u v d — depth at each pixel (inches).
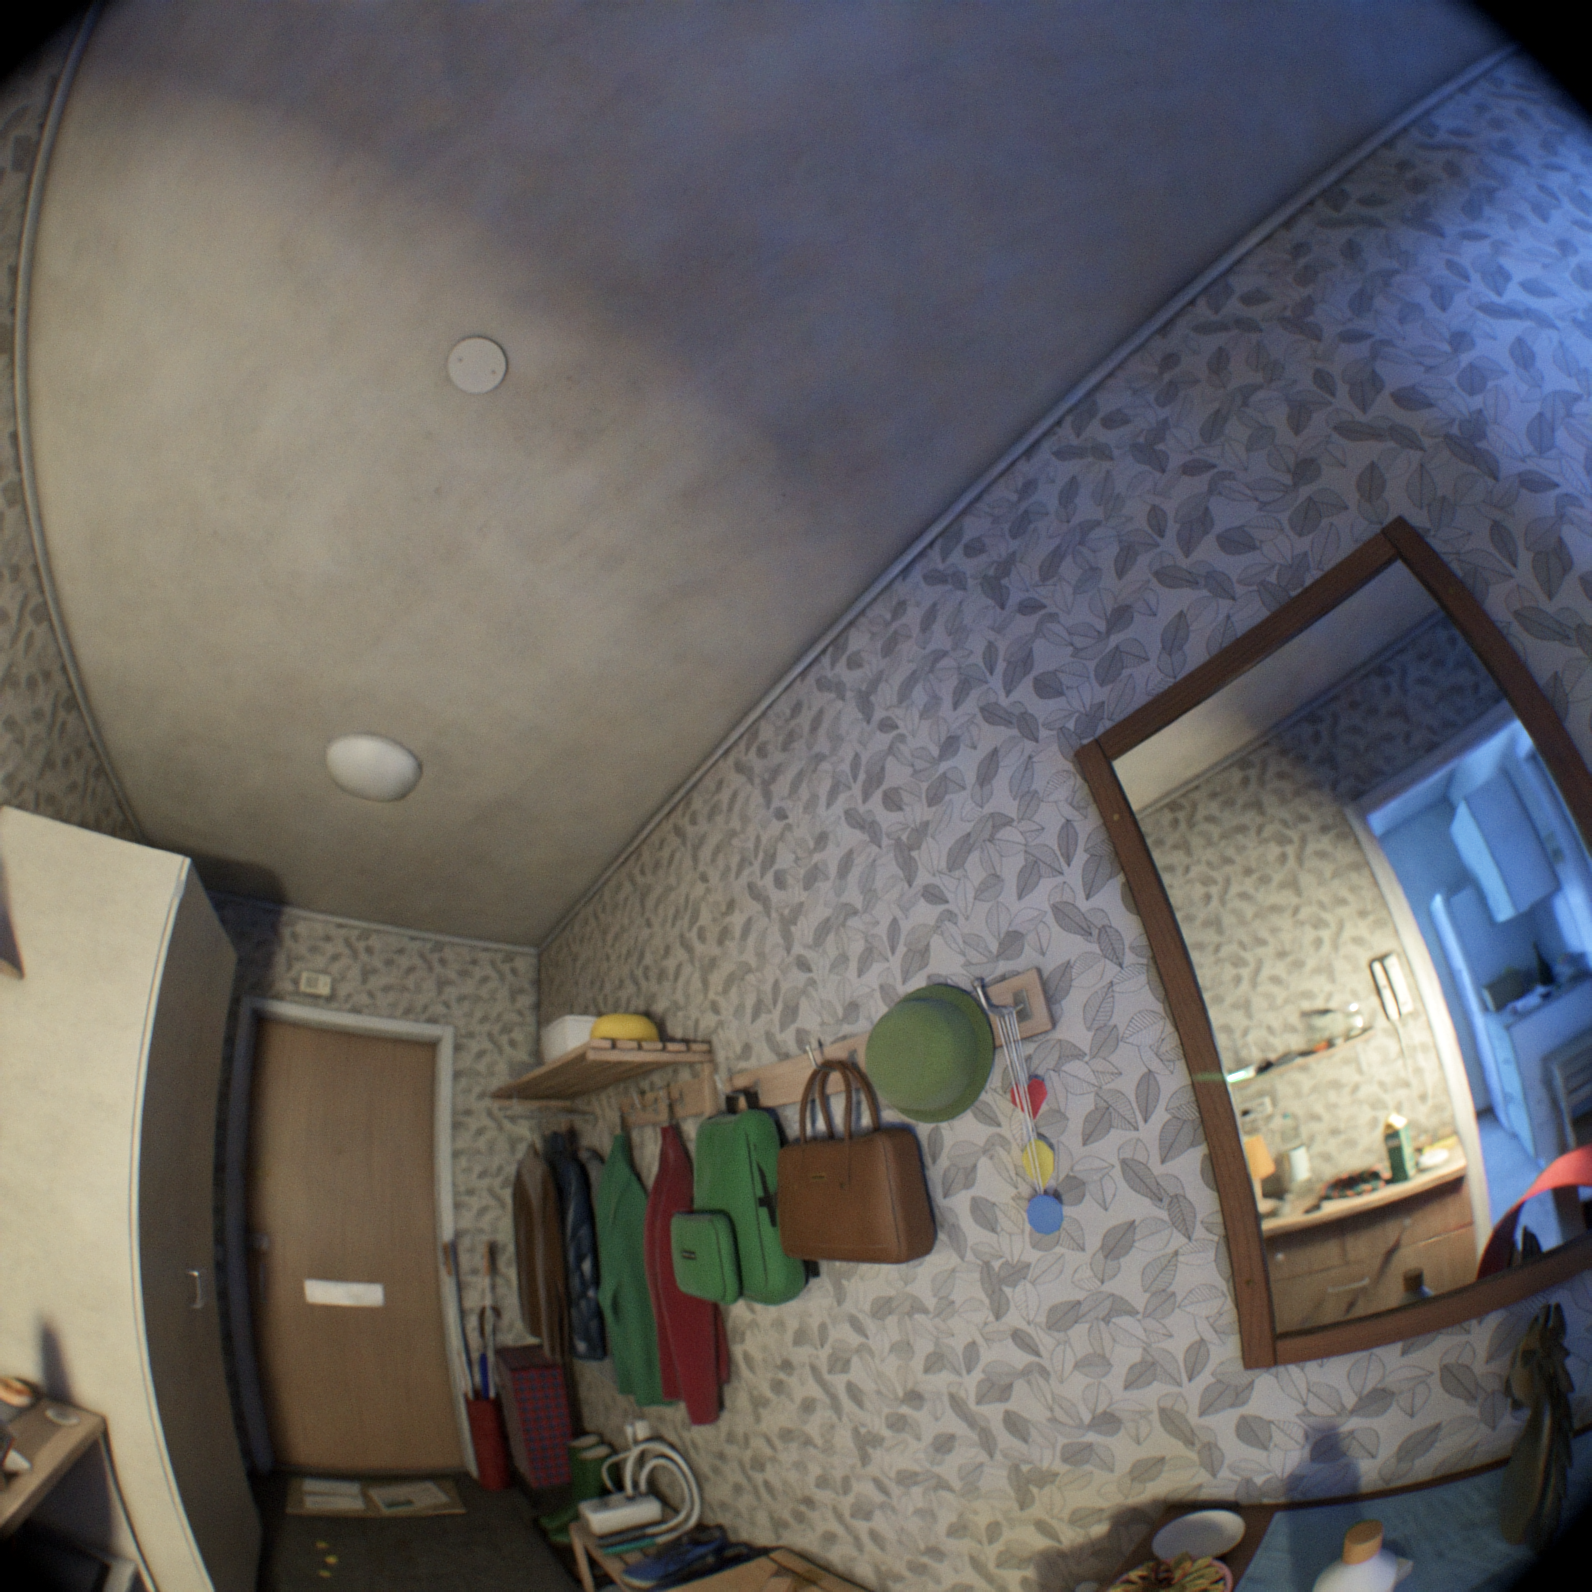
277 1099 75.04
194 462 27.82
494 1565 32.59
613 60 15.34
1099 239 25.44
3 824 27.27
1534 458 10.80
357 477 34.00
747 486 41.40
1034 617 36.54
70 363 16.15
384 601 43.81
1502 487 12.73
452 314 26.51
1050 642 35.21
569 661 53.86
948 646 42.55
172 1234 30.42
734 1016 54.81
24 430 16.89
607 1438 57.81
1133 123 17.78
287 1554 19.94
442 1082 91.14
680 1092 58.38
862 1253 29.68
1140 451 30.97
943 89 17.87
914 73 17.09
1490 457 12.97
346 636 45.79
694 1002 61.29
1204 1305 18.37
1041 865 32.94
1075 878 30.97
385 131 15.25
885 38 15.19
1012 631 37.88
